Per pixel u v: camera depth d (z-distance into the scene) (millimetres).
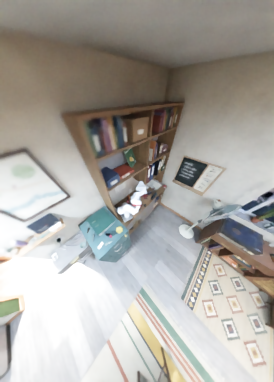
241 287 1441
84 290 1493
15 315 1278
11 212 663
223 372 983
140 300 1397
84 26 350
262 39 464
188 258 1743
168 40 472
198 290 1444
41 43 416
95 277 1602
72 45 480
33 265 1743
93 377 992
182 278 1554
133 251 1858
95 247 1049
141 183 1241
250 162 974
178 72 972
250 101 771
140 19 332
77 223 1239
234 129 925
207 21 349
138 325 1237
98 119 581
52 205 850
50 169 710
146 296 1424
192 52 615
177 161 1566
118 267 1689
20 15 279
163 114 964
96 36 414
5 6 246
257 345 1083
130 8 287
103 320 1277
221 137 1026
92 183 1073
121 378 985
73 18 310
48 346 1138
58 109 574
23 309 1341
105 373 1008
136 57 666
